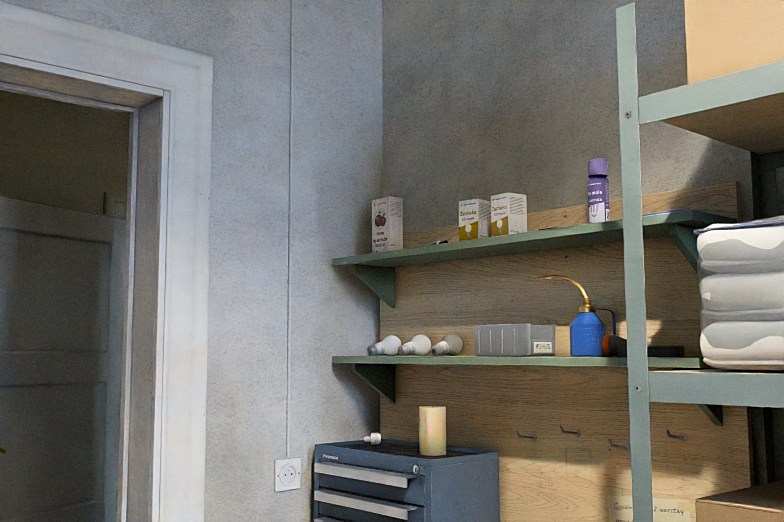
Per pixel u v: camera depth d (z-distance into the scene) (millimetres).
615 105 1995
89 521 3788
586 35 2072
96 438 3868
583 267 1985
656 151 1904
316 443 2364
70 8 1992
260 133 2324
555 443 2010
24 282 3555
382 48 2660
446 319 2311
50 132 3980
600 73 2033
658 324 1828
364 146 2577
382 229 2359
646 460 1293
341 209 2495
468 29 2380
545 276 1933
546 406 2037
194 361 2103
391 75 2618
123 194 4176
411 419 2387
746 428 1668
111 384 3949
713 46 1321
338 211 2487
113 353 3971
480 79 2331
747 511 1240
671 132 1879
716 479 1706
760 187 1697
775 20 1257
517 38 2240
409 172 2524
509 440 2116
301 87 2433
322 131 2471
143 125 2189
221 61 2259
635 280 1330
